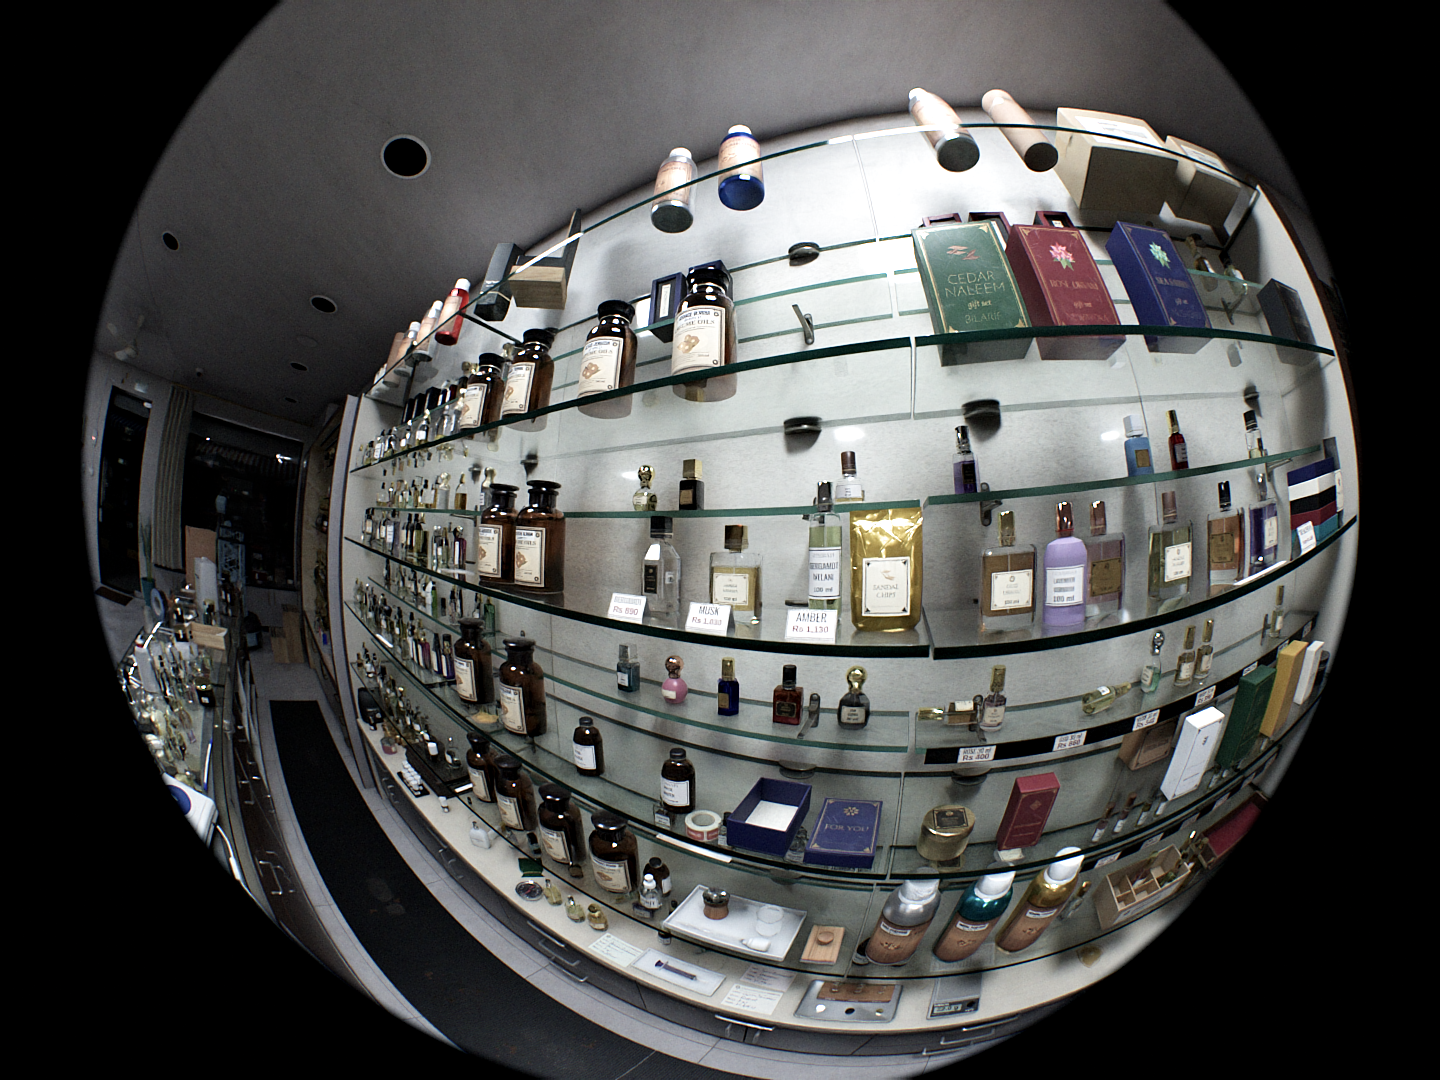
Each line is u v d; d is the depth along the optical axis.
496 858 0.574
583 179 0.958
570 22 0.424
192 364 0.947
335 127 0.407
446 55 0.393
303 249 0.801
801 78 0.627
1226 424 0.269
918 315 0.594
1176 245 0.322
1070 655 0.387
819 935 0.268
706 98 0.704
